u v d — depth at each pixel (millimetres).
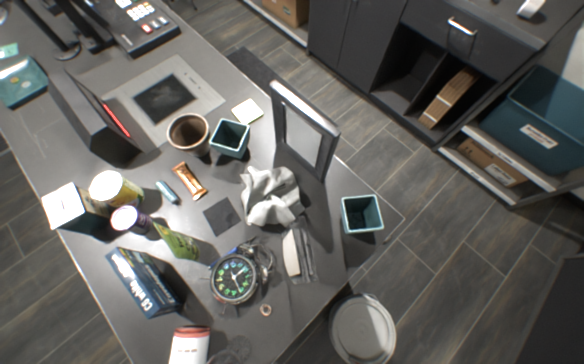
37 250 1518
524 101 1454
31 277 1459
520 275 1481
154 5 955
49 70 868
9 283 1445
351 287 1449
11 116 791
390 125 1892
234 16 2366
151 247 636
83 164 727
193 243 614
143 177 712
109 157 679
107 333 1351
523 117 1240
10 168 1732
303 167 721
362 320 1173
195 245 621
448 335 1358
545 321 1210
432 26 1234
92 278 607
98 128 608
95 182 598
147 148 749
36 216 1600
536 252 1533
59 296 1421
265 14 2220
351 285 1453
